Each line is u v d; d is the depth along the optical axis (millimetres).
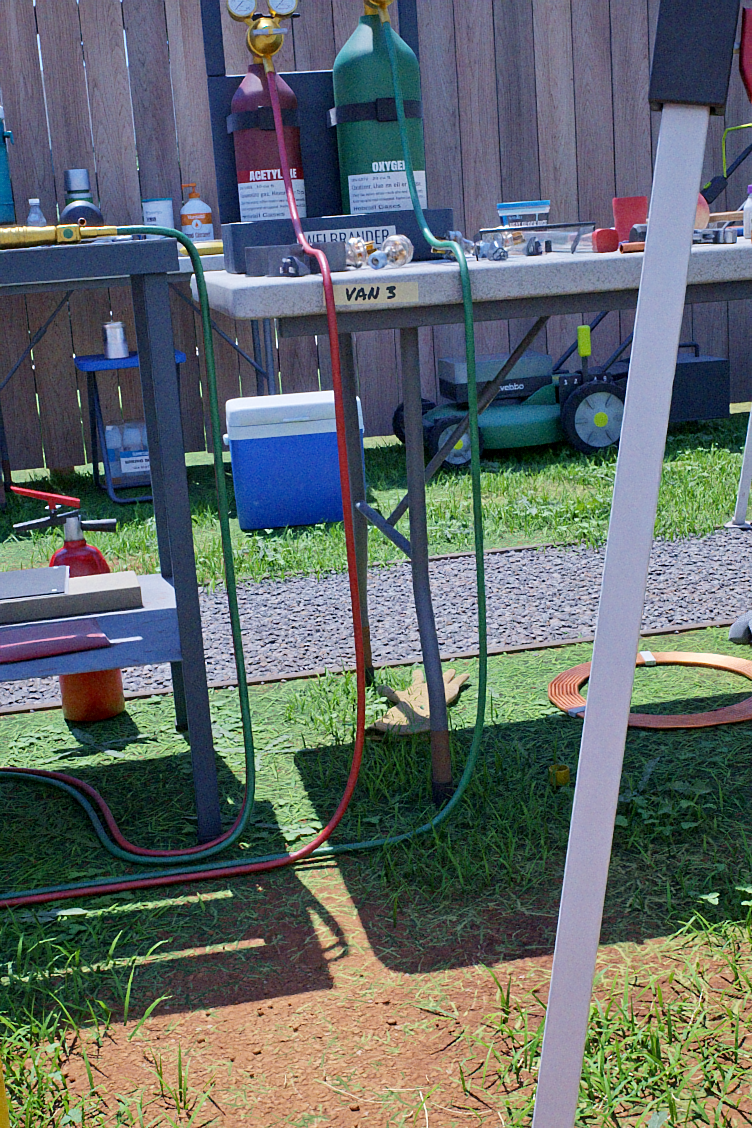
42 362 5262
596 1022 1513
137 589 2258
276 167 2277
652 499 859
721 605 3060
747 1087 1397
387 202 2287
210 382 1944
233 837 1987
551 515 4016
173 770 2335
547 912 1774
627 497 862
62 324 5248
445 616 3138
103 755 2417
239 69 5184
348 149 2292
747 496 3729
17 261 1814
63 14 5042
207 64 2331
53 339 5253
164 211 4993
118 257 1836
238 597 3410
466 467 4870
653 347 846
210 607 3343
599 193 5515
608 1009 1512
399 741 2358
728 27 804
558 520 3931
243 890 1890
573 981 914
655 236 837
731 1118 1352
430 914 1789
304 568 3573
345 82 2267
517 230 1932
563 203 5496
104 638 2064
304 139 2382
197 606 1960
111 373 5315
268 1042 1533
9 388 5259
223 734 2488
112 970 1655
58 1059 1519
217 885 1910
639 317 846
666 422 852
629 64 5437
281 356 5416
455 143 5376
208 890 1897
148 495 4859
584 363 4939
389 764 2238
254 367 4963
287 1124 1390
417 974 1648
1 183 4753
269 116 2253
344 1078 1458
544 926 1740
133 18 5087
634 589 869
